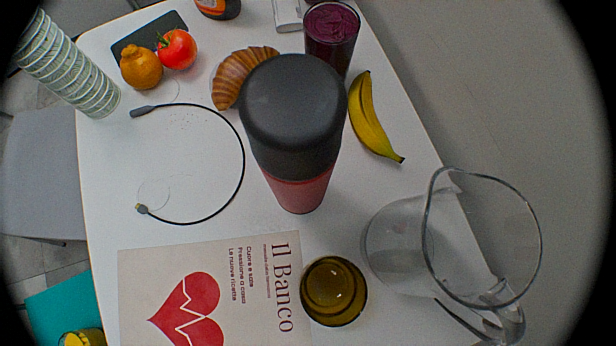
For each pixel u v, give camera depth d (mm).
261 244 393
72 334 547
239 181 418
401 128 441
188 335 361
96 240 400
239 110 163
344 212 407
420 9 375
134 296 375
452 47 343
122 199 417
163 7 522
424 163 425
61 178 735
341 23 351
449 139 420
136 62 410
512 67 265
